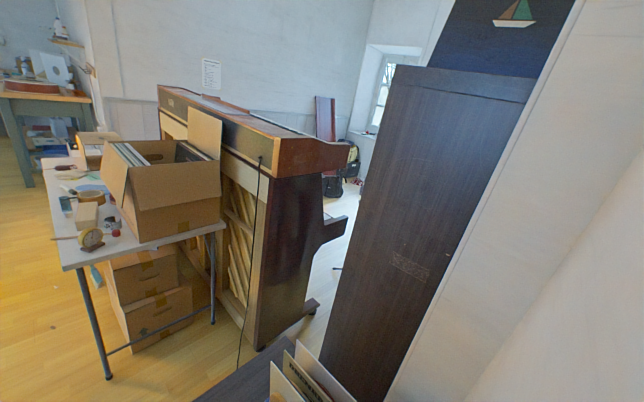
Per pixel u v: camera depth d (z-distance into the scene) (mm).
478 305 387
